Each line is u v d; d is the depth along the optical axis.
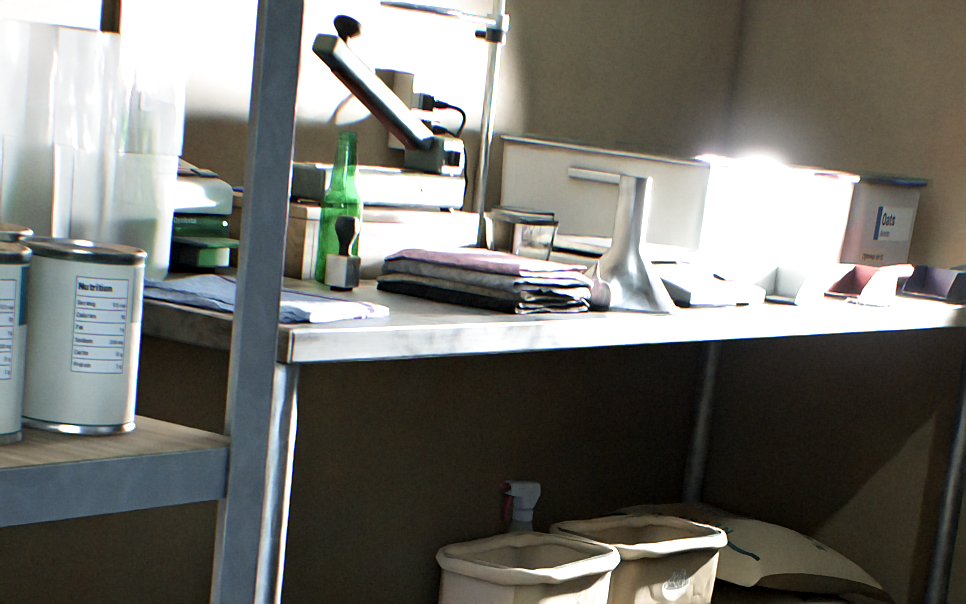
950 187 4.373
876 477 4.528
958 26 4.326
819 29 4.470
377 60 3.577
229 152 3.326
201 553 3.462
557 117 4.051
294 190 3.027
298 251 2.994
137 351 1.435
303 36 3.414
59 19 2.992
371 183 3.090
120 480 1.358
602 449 4.437
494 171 3.917
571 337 2.941
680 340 3.194
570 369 4.271
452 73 3.754
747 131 4.576
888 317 3.795
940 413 4.442
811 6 4.472
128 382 1.428
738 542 4.000
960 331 4.400
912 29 4.373
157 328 2.542
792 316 3.484
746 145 4.581
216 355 3.395
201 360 3.368
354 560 3.806
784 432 4.618
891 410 4.493
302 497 3.647
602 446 4.435
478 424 4.041
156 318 2.541
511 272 2.893
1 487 1.276
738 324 3.335
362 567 3.830
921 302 4.008
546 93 4.005
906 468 4.493
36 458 1.316
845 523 4.575
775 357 4.607
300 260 2.994
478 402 4.026
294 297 2.626
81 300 1.392
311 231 2.994
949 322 4.028
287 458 2.535
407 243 3.181
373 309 2.660
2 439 1.344
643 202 3.180
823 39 4.468
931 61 4.361
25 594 3.159
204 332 2.509
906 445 4.486
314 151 3.491
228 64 3.286
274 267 1.433
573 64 4.060
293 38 1.404
